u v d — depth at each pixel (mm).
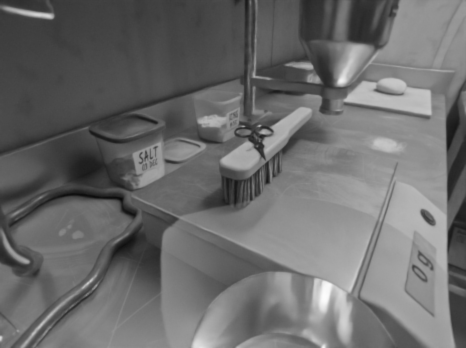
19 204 522
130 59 658
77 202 531
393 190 426
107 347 296
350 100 1082
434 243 360
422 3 1181
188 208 349
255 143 367
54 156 555
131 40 645
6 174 490
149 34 681
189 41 799
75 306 338
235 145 516
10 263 259
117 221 482
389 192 422
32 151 516
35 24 482
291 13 1267
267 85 860
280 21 1203
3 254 246
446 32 1177
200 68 869
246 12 794
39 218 488
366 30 596
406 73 1299
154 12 674
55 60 521
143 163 550
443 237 380
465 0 1129
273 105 1085
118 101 664
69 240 441
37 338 294
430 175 614
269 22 1131
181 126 843
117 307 339
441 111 1031
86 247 428
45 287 362
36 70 499
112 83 637
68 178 594
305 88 800
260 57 1148
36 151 523
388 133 830
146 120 593
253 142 375
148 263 401
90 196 549
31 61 490
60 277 377
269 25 1137
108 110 648
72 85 562
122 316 329
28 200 504
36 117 521
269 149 364
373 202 358
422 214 390
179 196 372
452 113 1277
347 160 461
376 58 1357
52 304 320
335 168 437
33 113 515
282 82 830
